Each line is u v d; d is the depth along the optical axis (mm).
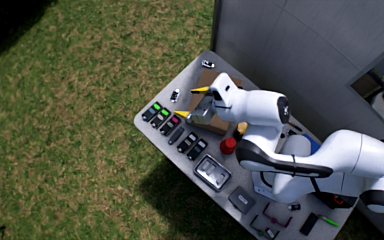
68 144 1939
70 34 2293
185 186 1838
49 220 1739
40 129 1981
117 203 1796
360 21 688
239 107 587
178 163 1158
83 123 1996
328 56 931
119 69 2149
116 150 1925
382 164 470
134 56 2189
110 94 2075
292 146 798
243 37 1289
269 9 986
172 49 2207
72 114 2021
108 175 1863
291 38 1023
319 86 1117
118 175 1863
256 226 1063
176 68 2145
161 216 1768
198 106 669
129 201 1802
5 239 1665
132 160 1900
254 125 619
